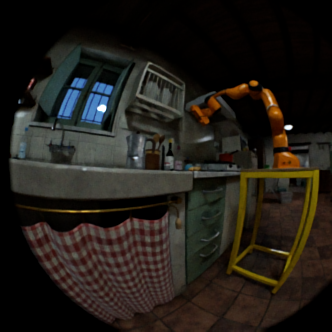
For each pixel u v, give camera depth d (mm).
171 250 392
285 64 788
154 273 270
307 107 1439
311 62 447
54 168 109
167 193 355
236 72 1299
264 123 2811
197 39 770
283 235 924
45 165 89
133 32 444
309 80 692
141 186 287
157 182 328
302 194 2578
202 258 547
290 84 970
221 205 720
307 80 719
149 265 270
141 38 555
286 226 1112
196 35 707
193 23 515
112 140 689
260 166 3316
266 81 1218
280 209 1845
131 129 809
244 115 2726
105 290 103
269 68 1007
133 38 523
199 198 537
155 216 463
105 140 646
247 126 3189
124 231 228
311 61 431
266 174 507
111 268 165
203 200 562
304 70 677
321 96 923
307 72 672
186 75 1360
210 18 438
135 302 156
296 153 4078
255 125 3009
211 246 626
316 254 319
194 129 1427
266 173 508
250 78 1361
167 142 1096
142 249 270
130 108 774
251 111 2456
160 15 315
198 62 1184
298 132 3046
